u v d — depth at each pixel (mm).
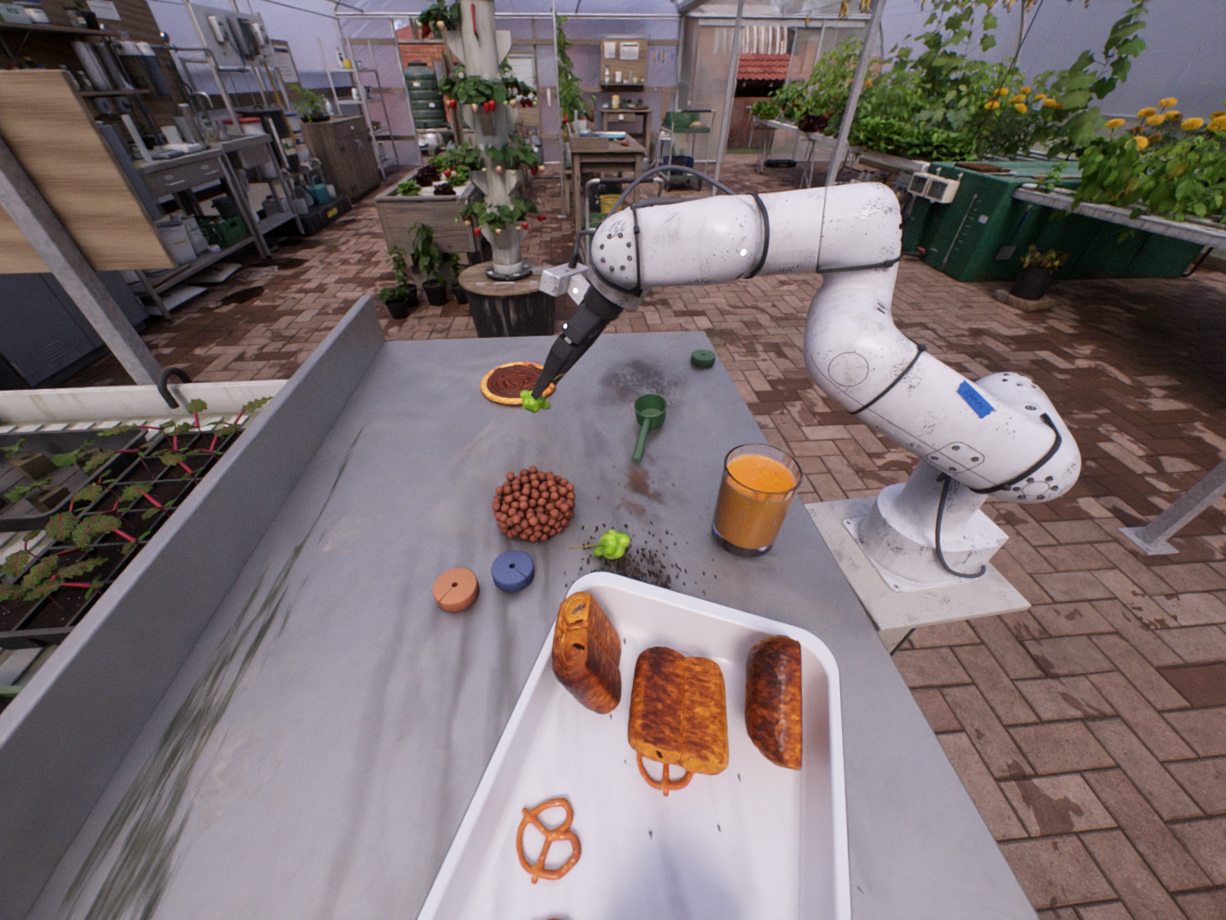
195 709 409
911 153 4247
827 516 705
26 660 578
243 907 311
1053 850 982
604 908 311
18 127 726
